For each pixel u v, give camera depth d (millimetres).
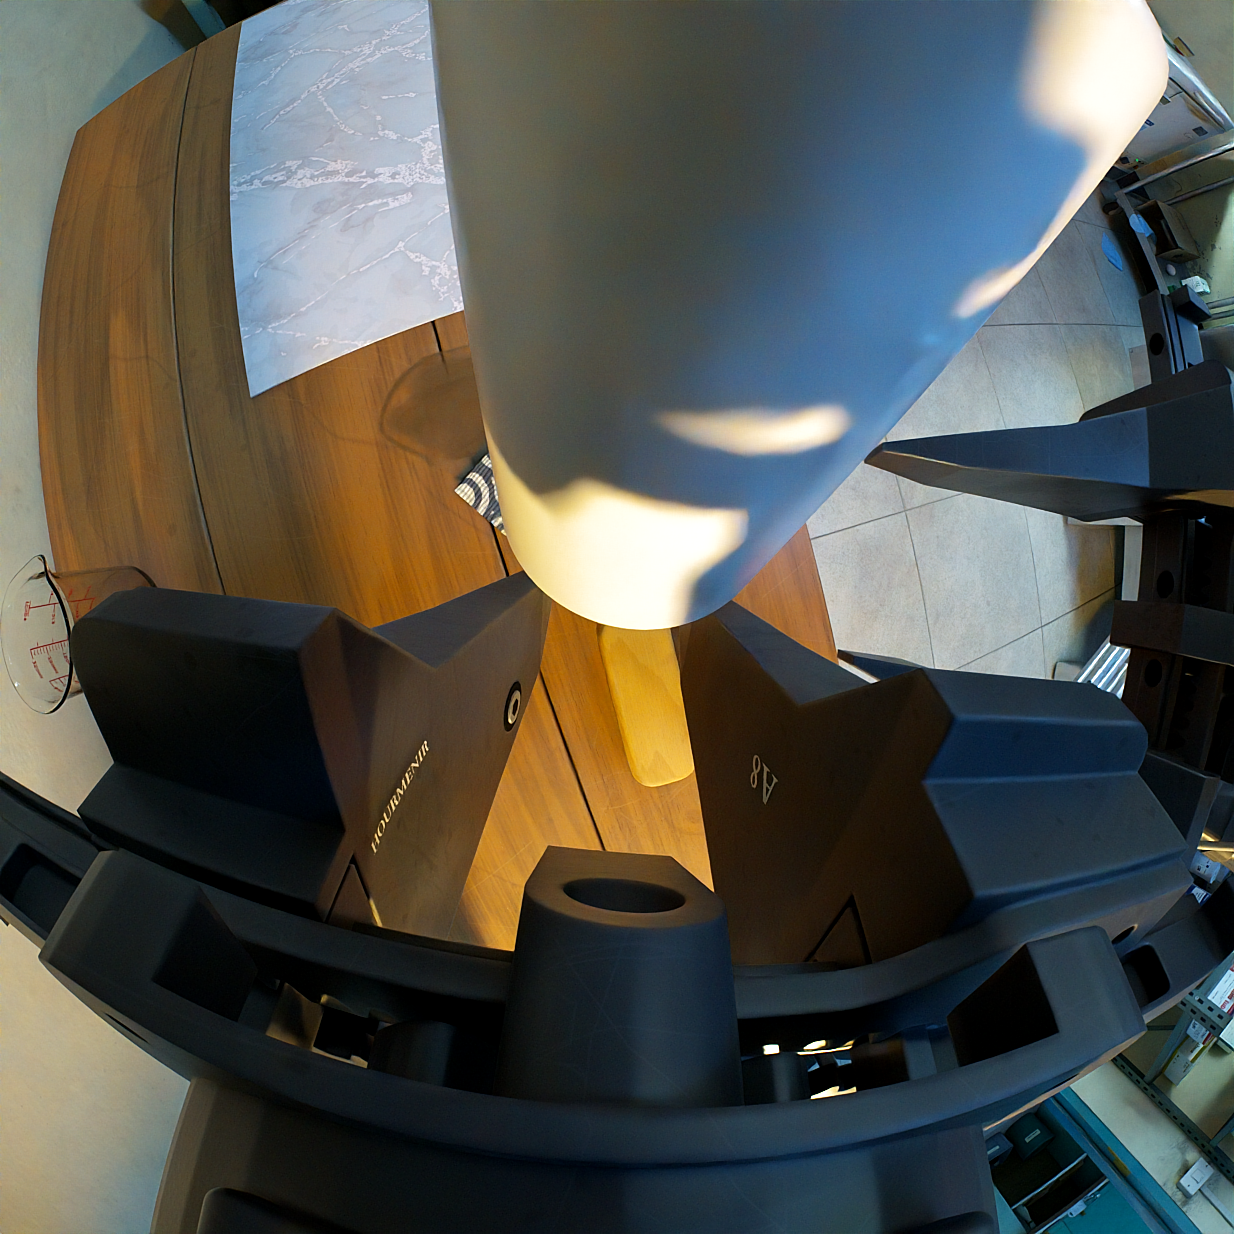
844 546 1129
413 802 56
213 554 280
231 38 196
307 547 285
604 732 317
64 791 235
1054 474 74
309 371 270
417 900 60
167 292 245
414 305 269
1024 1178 1488
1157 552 85
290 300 259
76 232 215
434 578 296
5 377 203
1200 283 885
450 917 73
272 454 275
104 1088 141
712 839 83
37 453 252
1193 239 829
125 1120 138
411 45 230
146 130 206
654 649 278
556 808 321
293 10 199
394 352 275
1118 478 70
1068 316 1112
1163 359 75
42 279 223
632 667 278
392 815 51
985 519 1159
